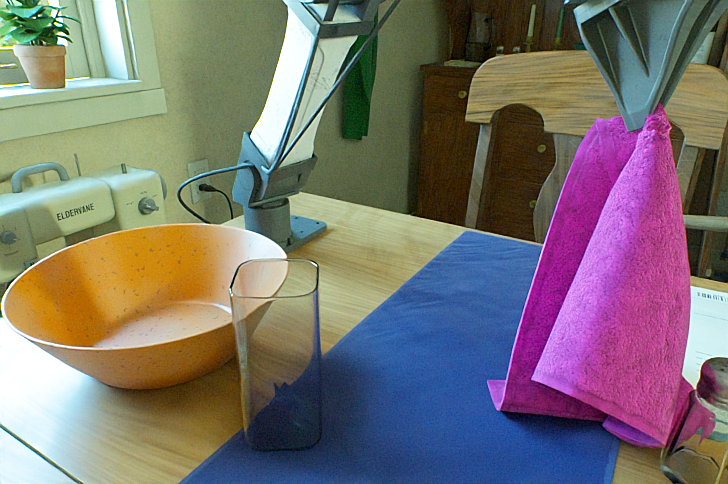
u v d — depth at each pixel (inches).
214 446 15.69
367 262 27.25
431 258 27.76
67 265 20.28
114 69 47.77
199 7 52.01
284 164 24.65
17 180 36.76
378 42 81.94
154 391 17.92
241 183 25.92
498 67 39.40
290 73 21.80
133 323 20.89
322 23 19.35
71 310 19.63
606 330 12.85
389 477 14.66
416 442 15.86
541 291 15.74
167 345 14.89
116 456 15.32
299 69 21.30
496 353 20.02
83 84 44.15
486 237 30.33
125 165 44.59
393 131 92.83
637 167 13.15
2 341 20.55
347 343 20.54
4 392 17.84
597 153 14.26
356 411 17.06
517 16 95.44
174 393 17.84
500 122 87.72
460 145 92.41
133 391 17.92
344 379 18.53
